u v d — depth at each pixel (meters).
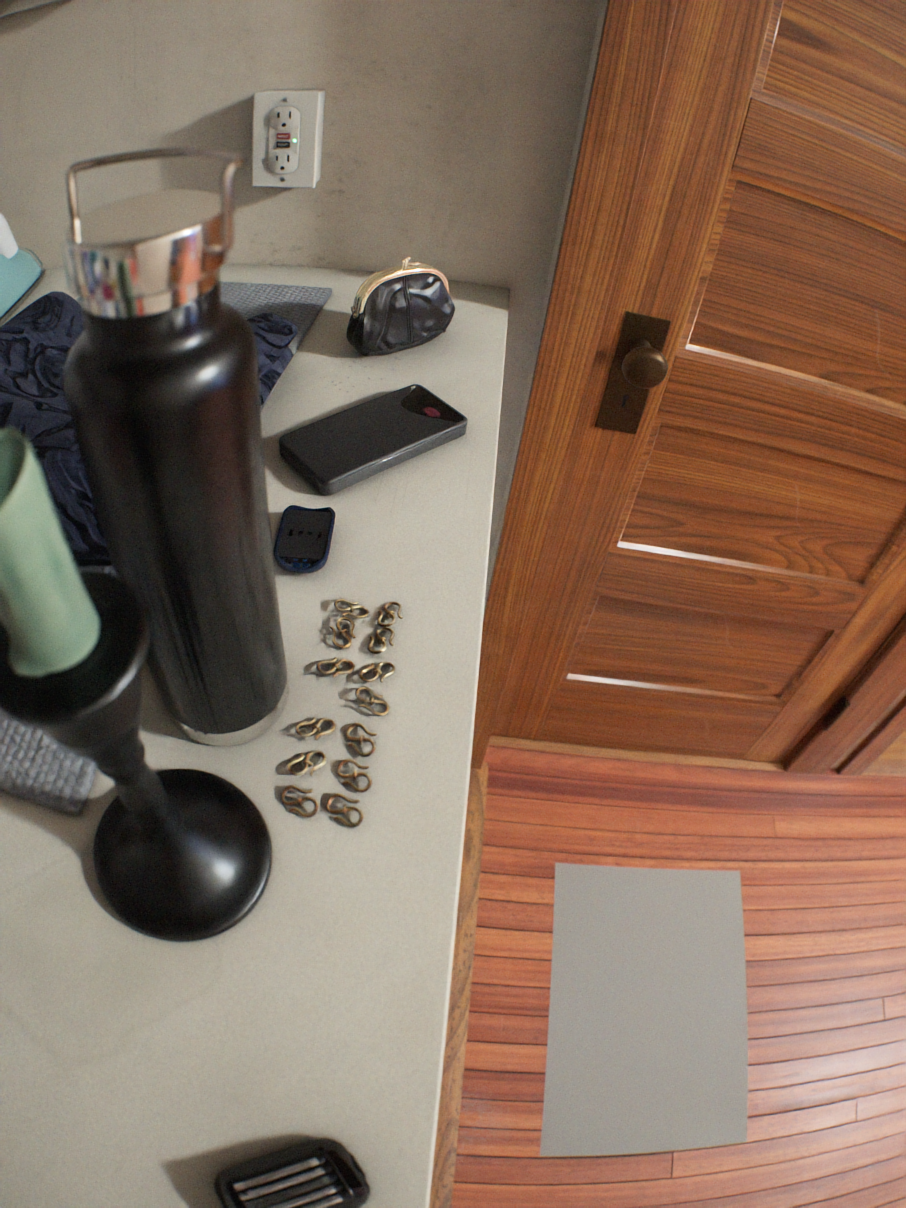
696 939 1.256
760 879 1.351
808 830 1.436
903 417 0.840
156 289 0.185
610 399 0.882
